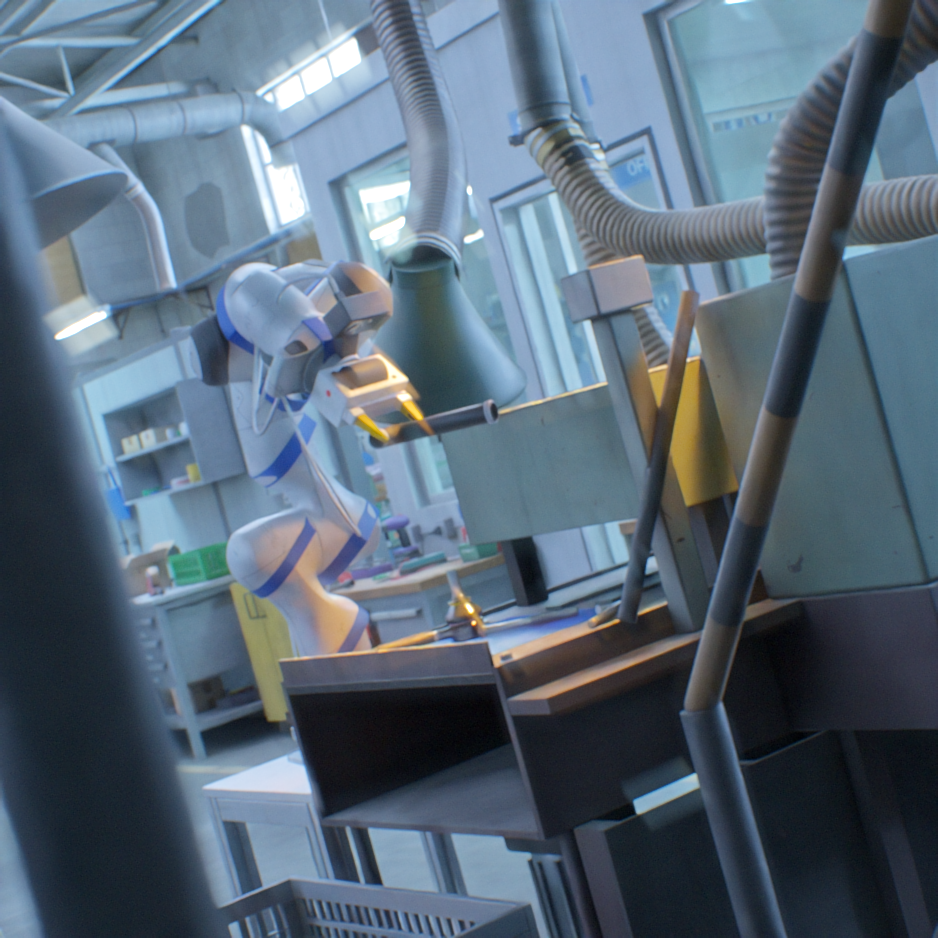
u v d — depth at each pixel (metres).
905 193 3.357
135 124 15.234
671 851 2.251
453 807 2.520
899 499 2.200
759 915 1.430
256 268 2.759
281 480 2.951
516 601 2.880
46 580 0.329
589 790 2.276
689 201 6.380
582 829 2.238
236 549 2.921
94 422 11.920
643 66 6.407
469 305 3.203
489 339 3.212
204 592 10.002
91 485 0.339
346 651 2.952
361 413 2.334
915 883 2.408
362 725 2.752
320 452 9.503
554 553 7.499
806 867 2.357
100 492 0.341
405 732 2.788
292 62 17.025
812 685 2.398
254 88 17.677
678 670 2.370
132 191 15.238
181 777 0.343
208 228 19.062
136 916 0.330
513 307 7.333
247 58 17.652
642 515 2.320
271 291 2.429
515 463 2.706
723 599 1.372
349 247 8.248
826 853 2.376
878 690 2.303
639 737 2.325
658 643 2.336
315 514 2.968
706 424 2.492
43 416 0.332
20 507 0.328
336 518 2.972
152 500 11.485
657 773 2.333
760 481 1.313
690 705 1.432
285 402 2.917
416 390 3.145
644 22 6.357
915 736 2.482
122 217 19.881
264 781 2.950
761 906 1.431
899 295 2.232
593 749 2.287
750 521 1.332
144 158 19.854
